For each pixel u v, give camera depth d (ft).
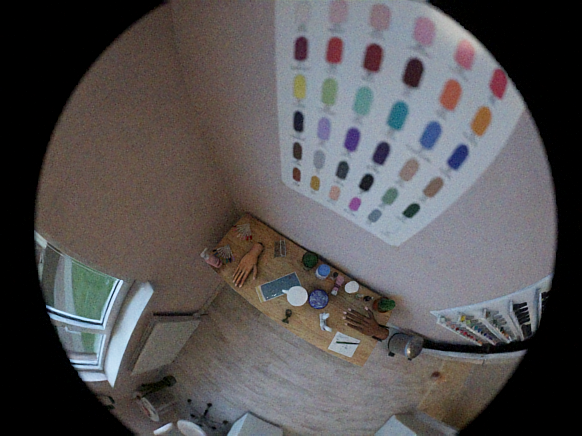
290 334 4.028
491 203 0.334
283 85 0.670
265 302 2.238
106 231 0.847
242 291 2.305
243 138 1.323
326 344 1.906
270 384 3.060
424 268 1.150
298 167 1.252
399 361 3.207
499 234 0.336
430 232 0.853
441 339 2.298
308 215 1.795
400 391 2.397
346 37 0.261
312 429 1.858
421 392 2.003
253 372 3.263
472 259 0.632
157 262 1.918
